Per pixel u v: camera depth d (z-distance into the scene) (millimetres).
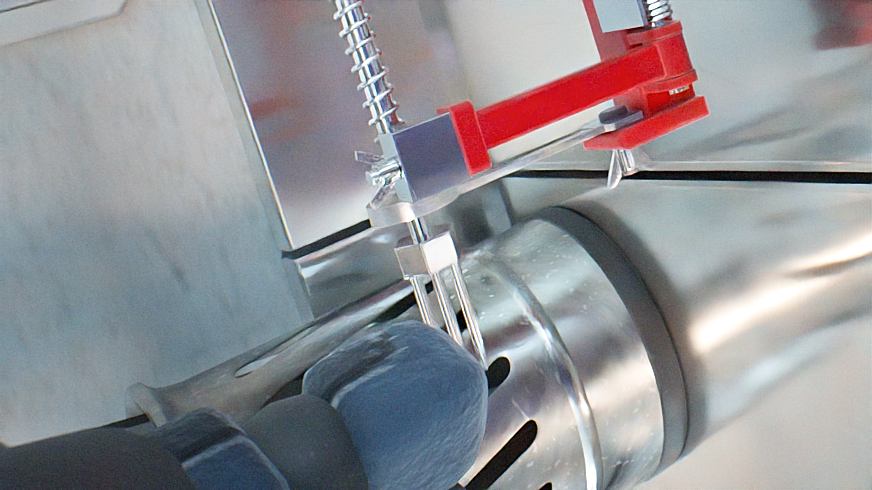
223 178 512
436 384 114
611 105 446
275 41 509
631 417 448
